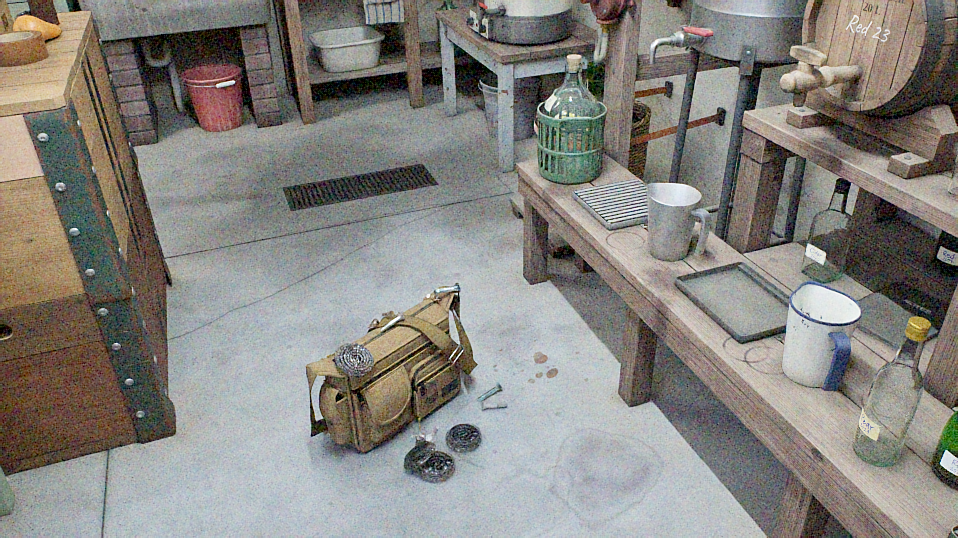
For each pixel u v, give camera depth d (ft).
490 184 9.933
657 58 7.008
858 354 4.632
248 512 5.358
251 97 11.955
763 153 5.292
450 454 5.693
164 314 7.120
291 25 11.258
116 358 5.547
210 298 7.768
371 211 9.351
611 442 5.852
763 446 5.772
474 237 8.729
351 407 5.534
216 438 6.008
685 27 5.712
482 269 8.114
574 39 9.889
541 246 7.612
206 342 7.115
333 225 9.058
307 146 11.253
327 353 6.919
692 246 5.819
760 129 5.239
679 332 5.066
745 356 4.645
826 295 4.415
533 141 11.206
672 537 5.077
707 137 8.533
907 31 4.103
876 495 3.690
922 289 5.231
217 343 7.097
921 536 3.478
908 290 5.156
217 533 5.208
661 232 5.518
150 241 7.258
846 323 4.084
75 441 5.780
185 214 9.419
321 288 7.875
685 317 5.016
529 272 7.755
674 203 5.722
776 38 5.530
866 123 4.677
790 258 5.633
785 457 4.249
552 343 6.957
